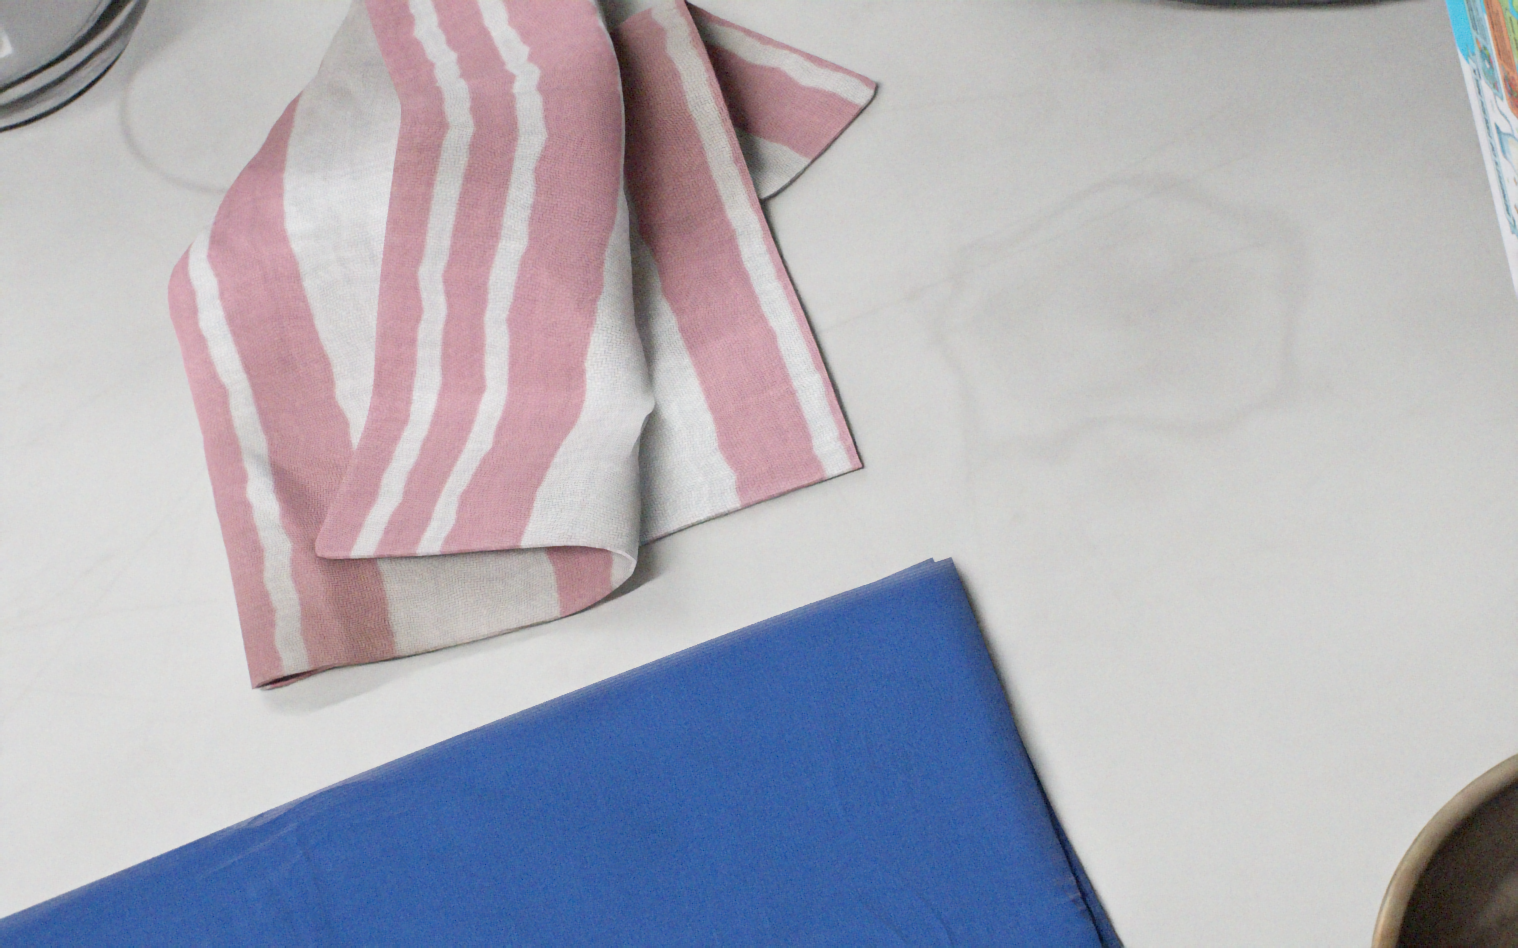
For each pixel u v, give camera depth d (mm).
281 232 711
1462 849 525
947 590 645
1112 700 628
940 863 611
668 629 657
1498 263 667
